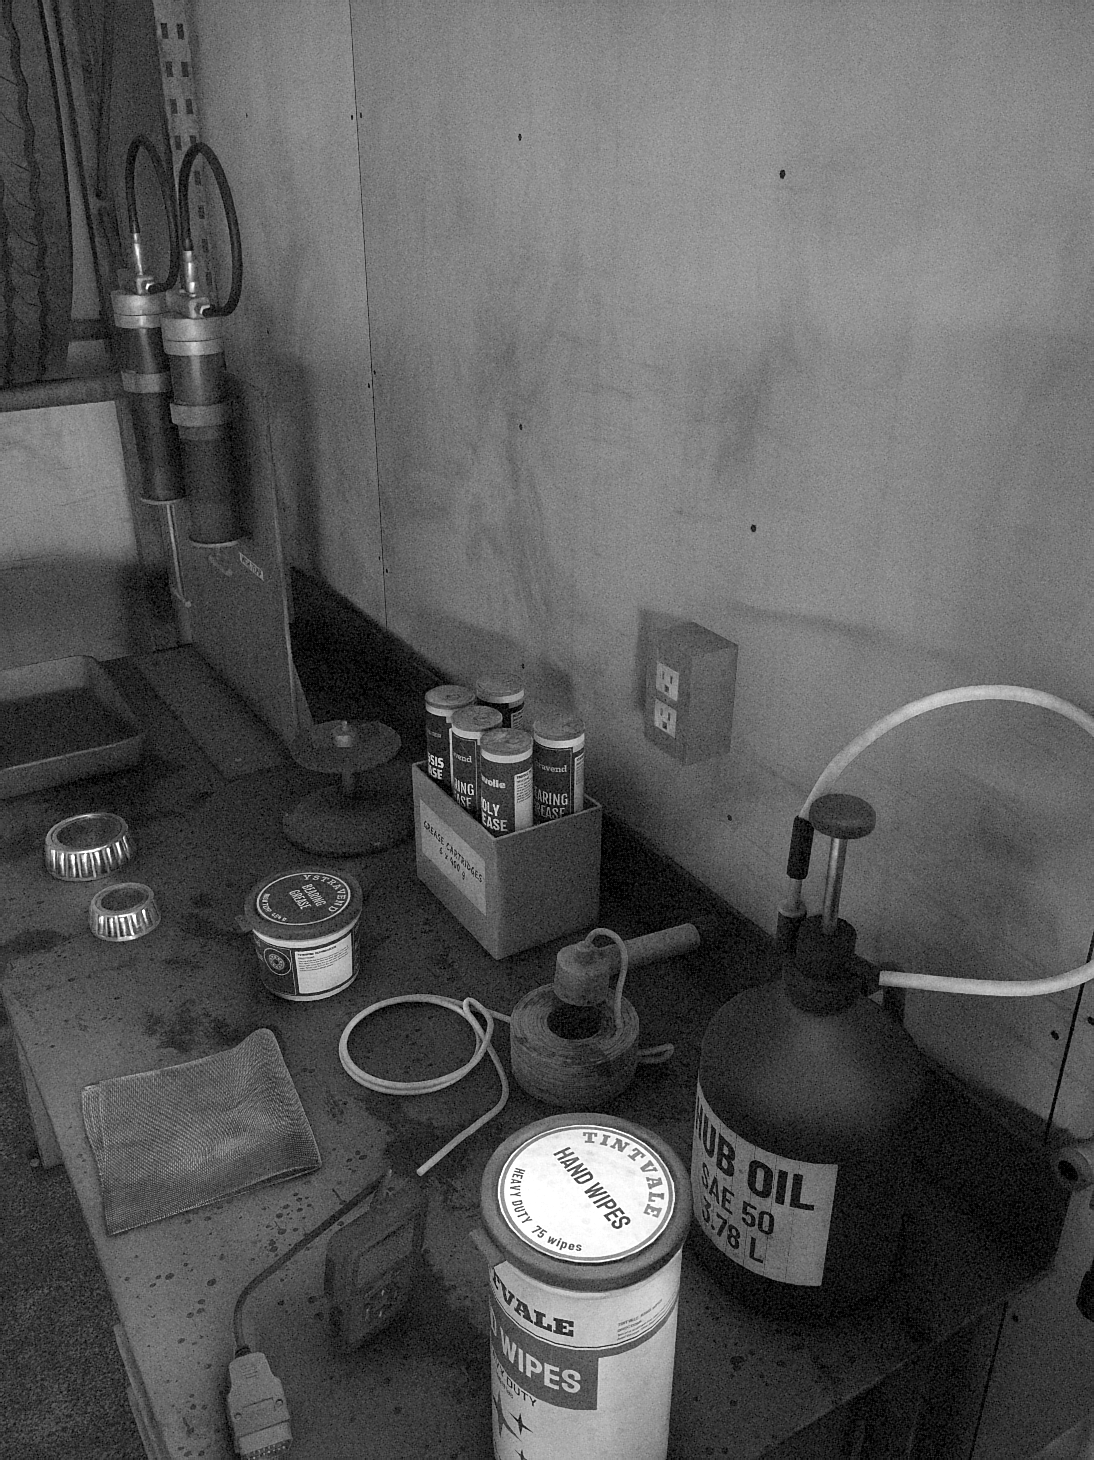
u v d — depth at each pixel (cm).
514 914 133.1
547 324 134.6
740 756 123.3
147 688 194.9
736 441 112.8
